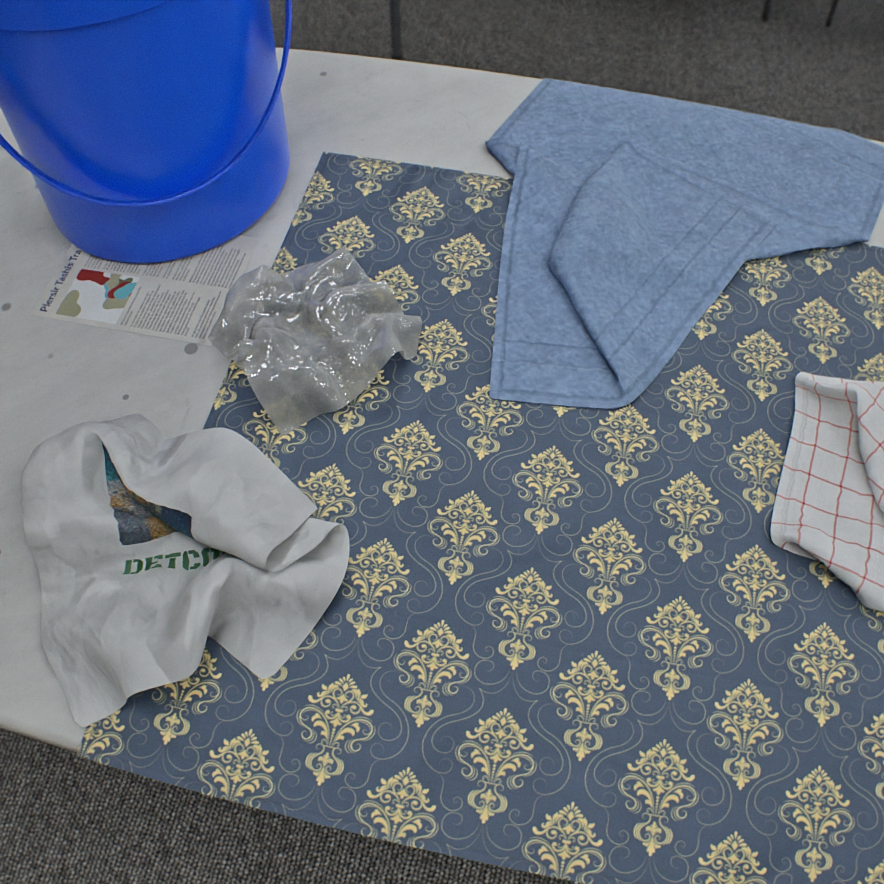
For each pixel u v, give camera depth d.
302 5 2.280
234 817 1.224
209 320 0.749
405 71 0.930
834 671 0.583
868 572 0.603
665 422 0.691
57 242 0.802
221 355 0.729
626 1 2.289
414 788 0.548
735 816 0.535
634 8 2.271
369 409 0.699
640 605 0.612
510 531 0.643
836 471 0.665
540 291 0.759
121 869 1.181
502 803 0.543
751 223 0.799
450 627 0.605
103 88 0.615
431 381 0.712
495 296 0.759
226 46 0.647
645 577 0.623
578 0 2.287
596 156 0.852
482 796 0.545
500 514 0.650
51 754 1.266
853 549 0.615
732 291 0.762
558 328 0.737
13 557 0.633
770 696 0.576
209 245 0.782
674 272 0.760
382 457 0.676
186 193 0.703
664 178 0.831
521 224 0.801
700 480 0.664
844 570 0.604
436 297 0.758
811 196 0.827
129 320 0.750
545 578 0.623
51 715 0.572
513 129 0.874
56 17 0.556
